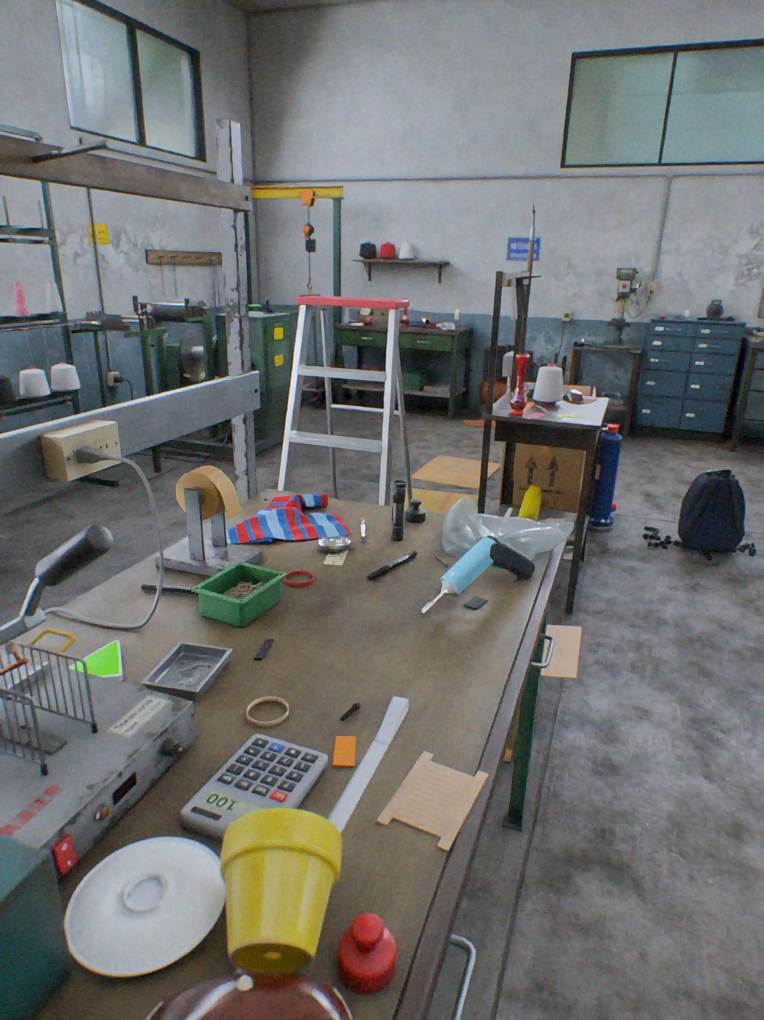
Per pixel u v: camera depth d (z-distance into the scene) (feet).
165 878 1.968
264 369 15.572
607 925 4.795
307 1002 1.587
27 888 1.565
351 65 19.833
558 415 8.649
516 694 2.979
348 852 2.157
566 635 6.580
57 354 15.476
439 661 3.210
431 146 19.796
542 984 4.388
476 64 18.719
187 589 3.767
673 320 17.875
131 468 14.899
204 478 3.897
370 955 1.751
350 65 19.843
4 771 2.185
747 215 17.698
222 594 3.710
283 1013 1.562
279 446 16.983
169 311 15.273
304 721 2.766
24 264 14.323
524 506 10.239
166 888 1.938
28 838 1.937
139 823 2.246
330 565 4.198
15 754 2.197
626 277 17.912
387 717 2.759
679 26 16.918
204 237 19.957
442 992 4.324
